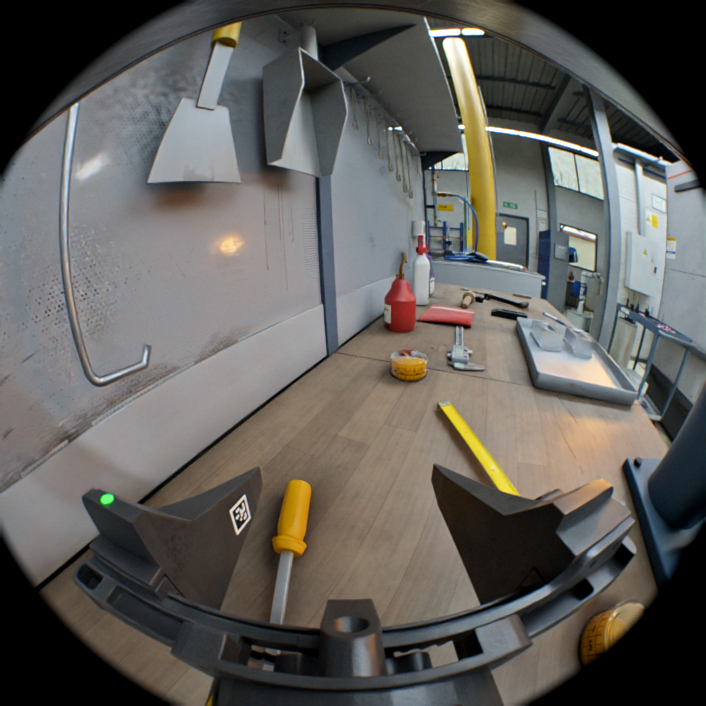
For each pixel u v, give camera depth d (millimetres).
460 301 905
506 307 842
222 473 234
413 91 413
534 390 345
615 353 1885
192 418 246
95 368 141
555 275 4027
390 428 302
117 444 159
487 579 55
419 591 122
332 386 397
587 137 2497
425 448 266
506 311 708
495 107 3180
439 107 484
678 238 576
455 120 553
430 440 277
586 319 3000
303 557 155
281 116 194
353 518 192
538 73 1375
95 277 128
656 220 1113
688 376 610
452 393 362
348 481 232
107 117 66
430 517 185
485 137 1452
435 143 805
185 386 235
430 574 134
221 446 272
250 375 325
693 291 524
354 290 566
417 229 937
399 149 725
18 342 64
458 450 257
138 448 181
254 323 331
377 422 314
